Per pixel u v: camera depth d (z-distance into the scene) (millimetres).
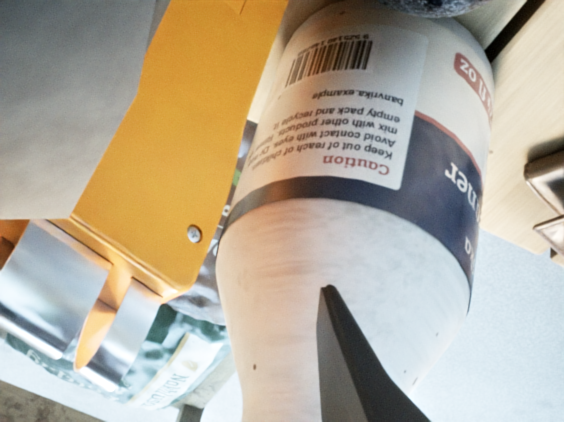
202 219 249
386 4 276
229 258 298
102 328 245
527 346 1817
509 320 1764
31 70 77
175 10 271
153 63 258
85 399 2485
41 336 219
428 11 270
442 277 285
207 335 1536
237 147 269
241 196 308
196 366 1588
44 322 219
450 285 288
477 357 1888
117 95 87
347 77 317
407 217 282
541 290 1670
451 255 289
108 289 243
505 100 375
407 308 278
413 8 270
